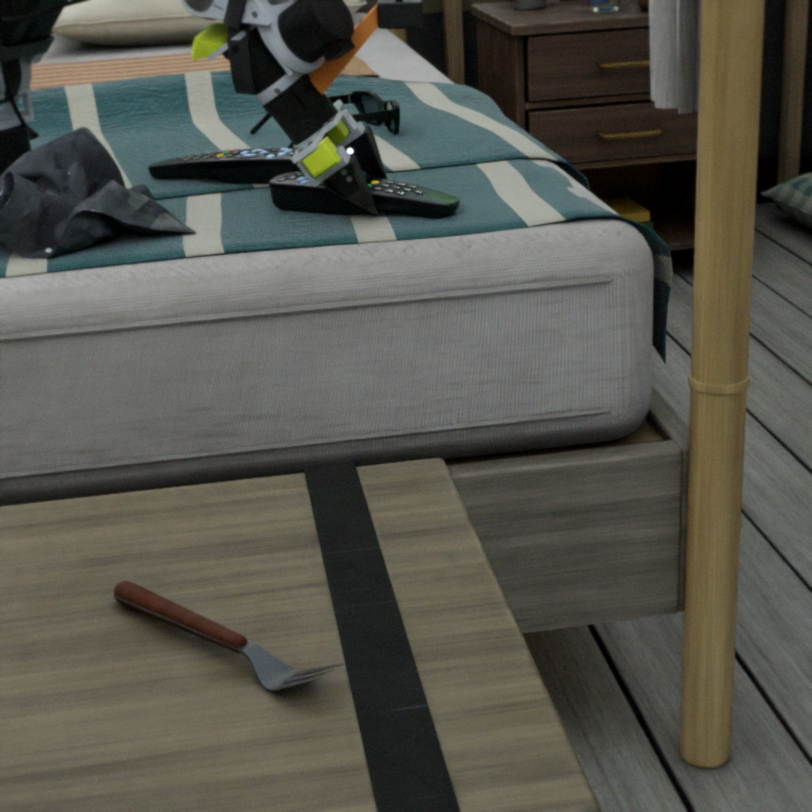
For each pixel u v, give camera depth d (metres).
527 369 1.294
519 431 1.318
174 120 1.846
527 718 0.756
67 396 1.235
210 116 1.861
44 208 1.270
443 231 1.287
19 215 1.250
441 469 1.061
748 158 1.189
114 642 0.852
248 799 0.704
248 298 1.230
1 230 1.254
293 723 0.763
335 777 0.717
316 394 1.271
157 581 0.920
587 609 1.364
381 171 1.396
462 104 1.872
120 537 0.983
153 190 1.494
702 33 1.166
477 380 1.290
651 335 1.329
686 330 2.668
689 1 1.201
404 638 0.835
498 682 0.790
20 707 0.791
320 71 1.311
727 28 1.145
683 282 2.949
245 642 0.816
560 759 0.721
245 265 1.241
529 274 1.262
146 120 1.842
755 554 1.837
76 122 1.833
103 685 0.808
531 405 1.308
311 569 0.925
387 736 0.744
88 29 2.564
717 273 1.225
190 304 1.224
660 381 2.429
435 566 0.920
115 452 1.261
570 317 1.282
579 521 1.326
